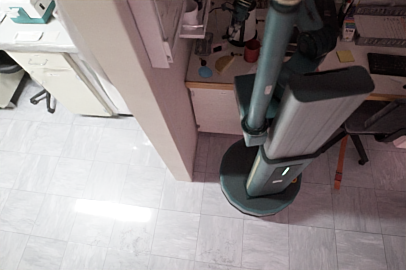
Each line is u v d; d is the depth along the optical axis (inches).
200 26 38.62
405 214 64.39
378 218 64.46
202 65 53.42
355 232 63.40
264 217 66.68
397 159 70.99
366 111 57.92
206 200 69.77
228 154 65.23
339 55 52.25
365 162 69.06
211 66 53.74
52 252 66.28
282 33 17.34
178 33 31.13
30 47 52.00
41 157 79.25
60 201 72.42
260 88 23.63
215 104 60.19
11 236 68.85
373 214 64.98
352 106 24.60
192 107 65.25
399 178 68.58
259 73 22.13
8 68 67.91
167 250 64.70
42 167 77.67
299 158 36.75
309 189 69.08
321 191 68.60
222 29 58.47
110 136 80.90
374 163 70.97
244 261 62.34
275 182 48.36
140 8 23.26
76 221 69.55
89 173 75.71
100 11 20.59
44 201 72.73
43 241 67.70
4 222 70.73
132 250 65.25
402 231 62.67
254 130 31.19
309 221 65.41
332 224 64.66
